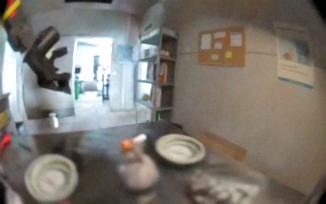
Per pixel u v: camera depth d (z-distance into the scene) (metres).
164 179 0.161
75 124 2.067
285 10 0.314
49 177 0.096
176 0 1.534
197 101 1.496
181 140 0.260
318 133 0.246
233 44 0.962
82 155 0.182
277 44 0.565
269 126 0.745
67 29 1.785
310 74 0.322
